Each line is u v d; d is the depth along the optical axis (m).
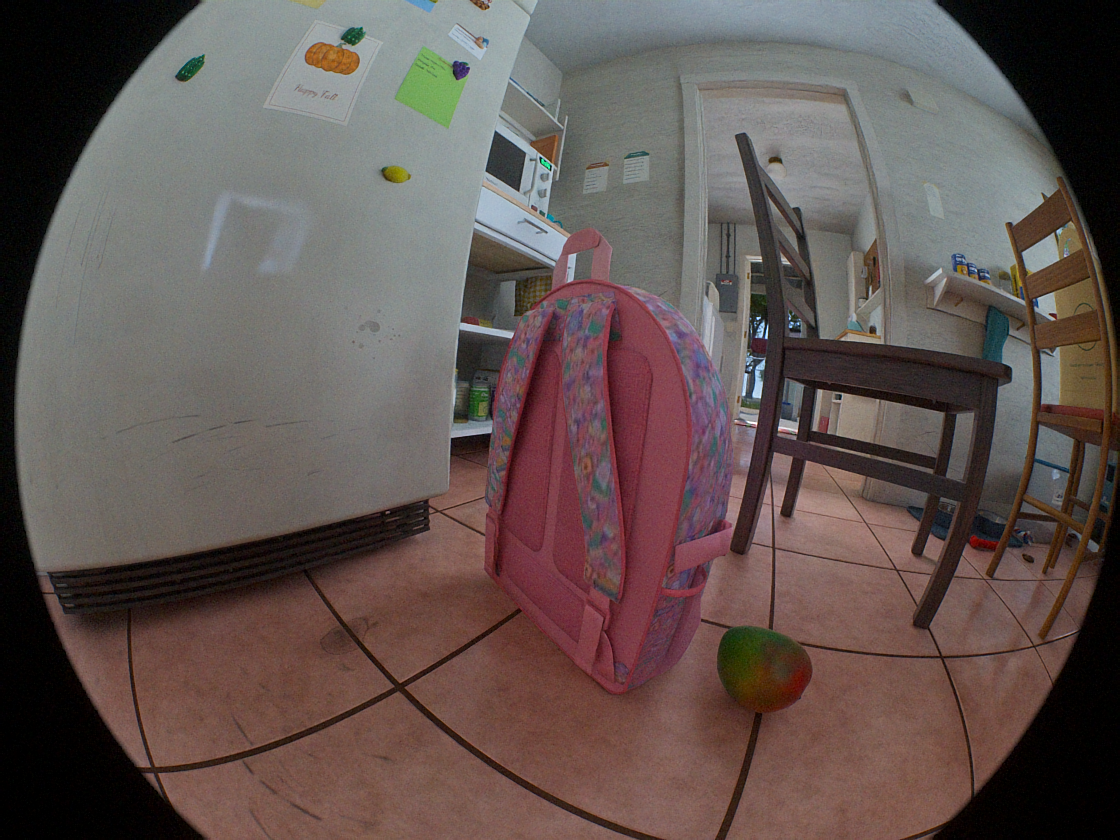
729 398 3.705
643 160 1.416
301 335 0.313
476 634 0.375
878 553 0.587
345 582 0.410
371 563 0.476
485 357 1.531
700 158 1.268
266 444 0.292
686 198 1.321
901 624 0.322
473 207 0.486
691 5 0.795
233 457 0.256
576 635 0.332
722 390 0.302
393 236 0.386
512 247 1.021
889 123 0.685
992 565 0.318
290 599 0.329
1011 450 0.565
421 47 0.286
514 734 0.234
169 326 0.168
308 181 0.261
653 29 1.067
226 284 0.218
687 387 0.253
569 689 0.303
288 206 0.252
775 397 0.594
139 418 0.146
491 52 0.391
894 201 0.812
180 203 0.133
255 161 0.192
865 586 0.463
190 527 0.203
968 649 0.178
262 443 0.287
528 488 0.401
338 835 0.066
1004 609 0.188
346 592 0.389
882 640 0.304
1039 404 0.233
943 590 0.274
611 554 0.275
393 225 0.380
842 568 0.547
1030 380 0.465
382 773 0.151
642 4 0.870
